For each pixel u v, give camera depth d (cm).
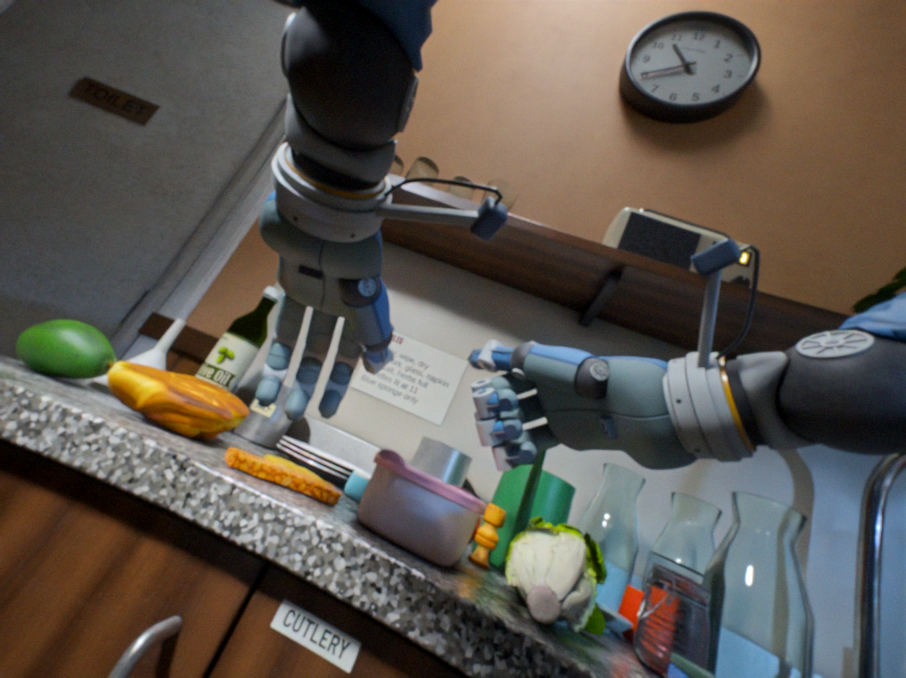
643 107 116.1
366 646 35.6
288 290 45.3
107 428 40.4
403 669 35.0
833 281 100.0
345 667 35.2
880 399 30.1
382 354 49.5
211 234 111.7
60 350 54.9
